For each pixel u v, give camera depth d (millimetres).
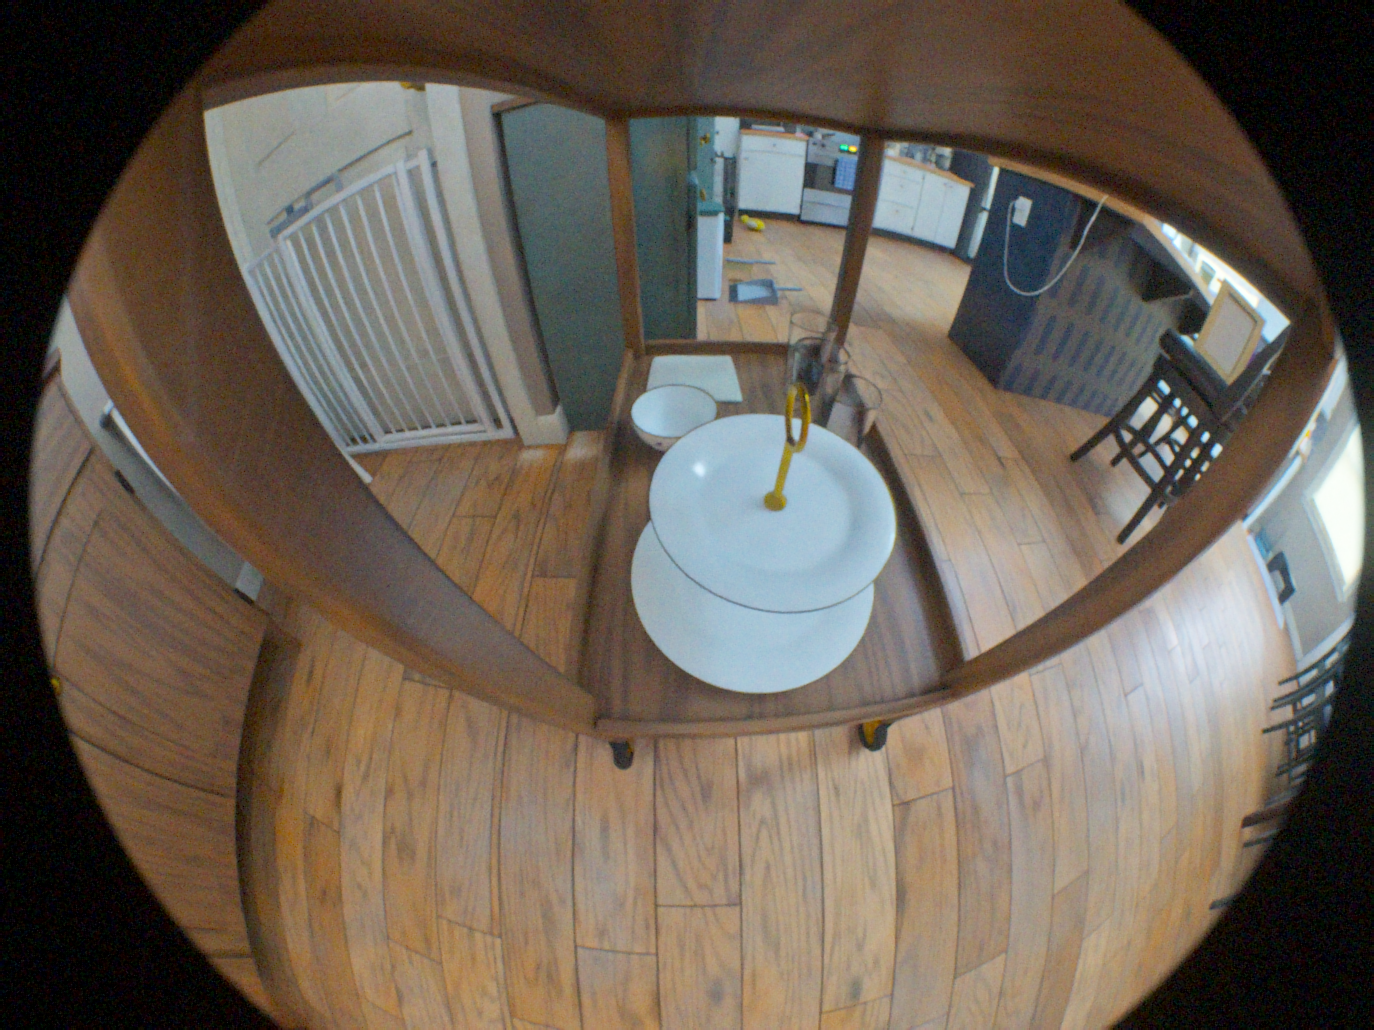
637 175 478
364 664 556
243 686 321
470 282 572
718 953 299
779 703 329
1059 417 1124
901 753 496
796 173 2501
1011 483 874
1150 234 320
